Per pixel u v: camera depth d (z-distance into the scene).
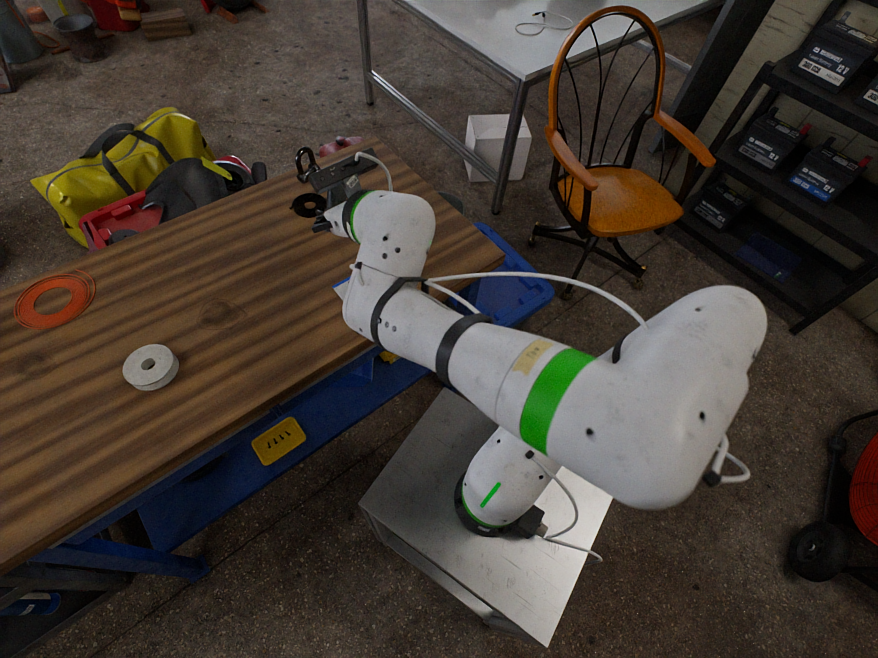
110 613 1.379
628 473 0.397
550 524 0.954
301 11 3.501
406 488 0.976
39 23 3.182
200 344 0.942
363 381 1.575
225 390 0.890
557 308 2.103
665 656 1.403
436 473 0.997
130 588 1.417
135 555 1.092
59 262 2.077
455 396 1.099
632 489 0.400
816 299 2.042
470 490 0.796
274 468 1.445
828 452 1.798
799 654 1.427
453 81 3.093
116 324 0.956
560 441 0.440
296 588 1.443
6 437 0.817
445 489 0.980
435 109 2.903
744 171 1.933
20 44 2.851
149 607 1.393
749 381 1.952
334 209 0.838
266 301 1.010
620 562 1.539
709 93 2.524
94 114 2.672
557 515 0.964
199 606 1.402
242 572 1.458
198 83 2.904
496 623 1.187
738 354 0.458
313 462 1.659
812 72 1.640
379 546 1.522
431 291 1.052
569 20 2.021
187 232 1.105
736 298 0.489
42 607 1.223
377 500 0.959
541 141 2.787
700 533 1.605
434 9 2.002
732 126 1.854
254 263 1.066
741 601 1.497
